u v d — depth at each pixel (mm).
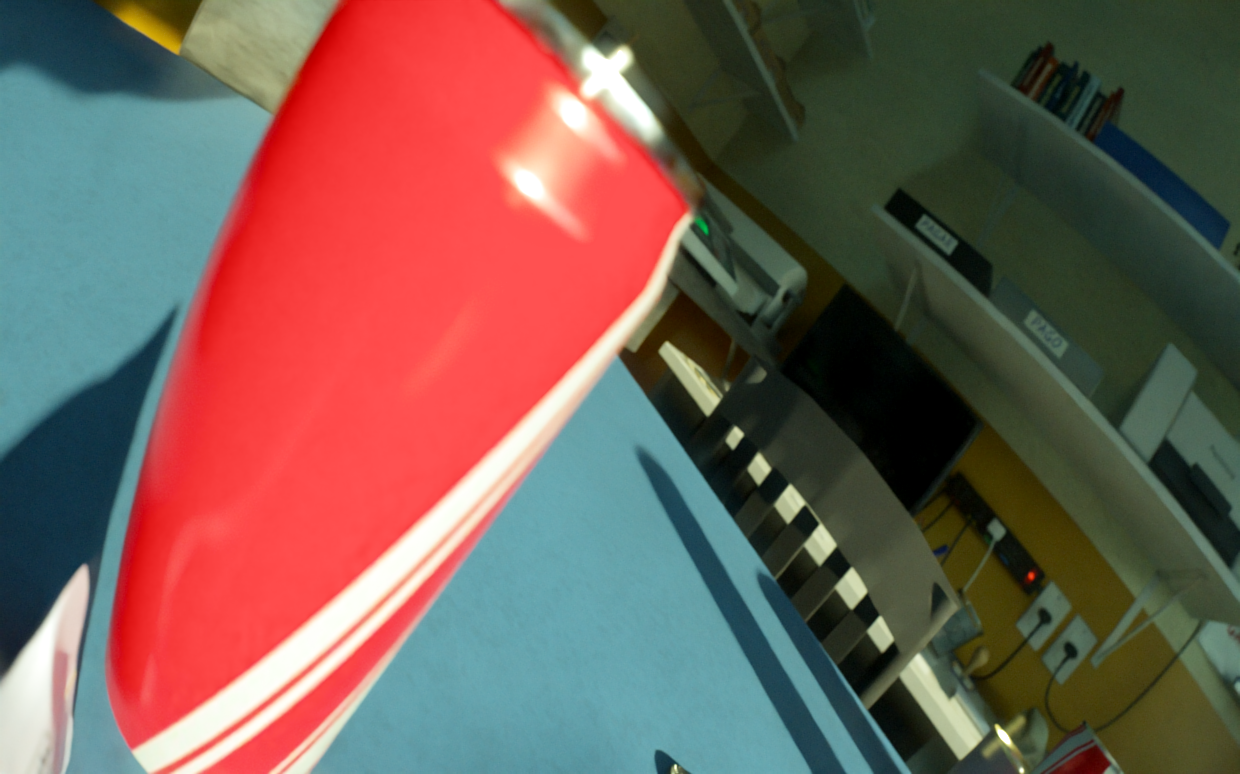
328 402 52
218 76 418
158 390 143
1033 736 740
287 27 436
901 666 522
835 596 1178
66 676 50
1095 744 200
